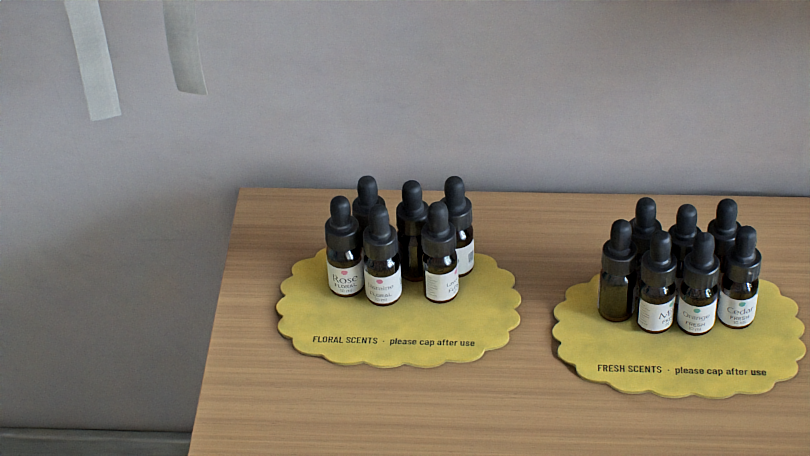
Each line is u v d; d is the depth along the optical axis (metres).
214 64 1.314
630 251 1.217
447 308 1.273
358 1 1.263
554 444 1.186
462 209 1.254
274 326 1.272
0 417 1.626
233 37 1.294
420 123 1.339
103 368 1.567
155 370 1.563
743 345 1.236
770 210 1.333
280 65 1.310
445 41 1.283
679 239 1.224
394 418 1.208
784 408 1.199
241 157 1.377
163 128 1.362
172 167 1.390
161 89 1.334
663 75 1.290
